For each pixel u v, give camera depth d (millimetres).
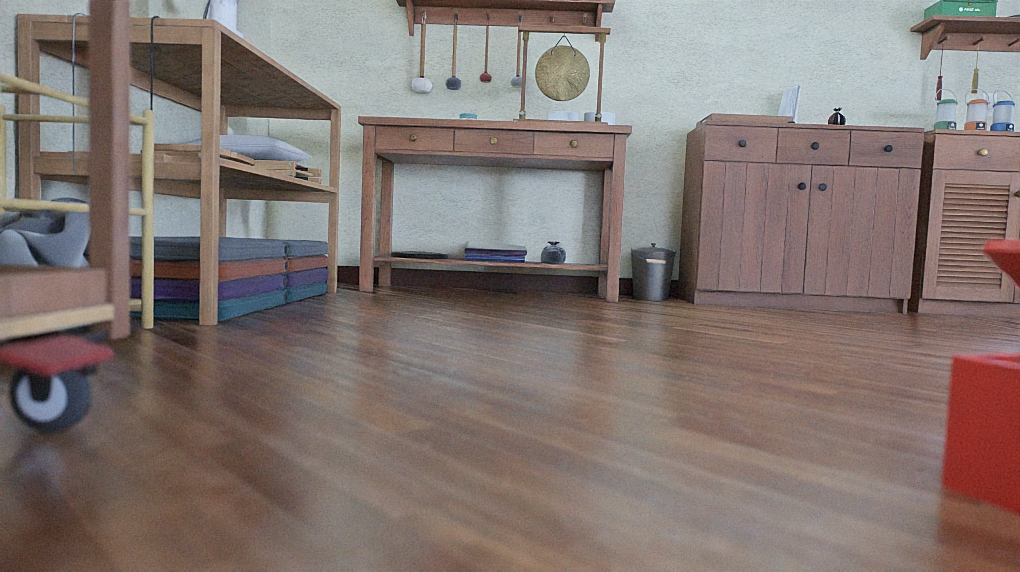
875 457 920
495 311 2556
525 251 3388
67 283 807
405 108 3603
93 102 866
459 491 735
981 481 772
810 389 1356
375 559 574
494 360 1531
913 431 1065
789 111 3430
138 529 612
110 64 862
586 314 2584
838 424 1089
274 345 1608
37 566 539
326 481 749
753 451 925
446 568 564
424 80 3488
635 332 2120
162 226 2646
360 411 1047
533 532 640
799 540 646
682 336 2069
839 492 780
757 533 658
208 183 1857
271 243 2340
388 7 3571
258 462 800
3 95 1836
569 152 3120
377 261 3400
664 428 1022
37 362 582
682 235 3549
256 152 2584
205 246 1870
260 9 3465
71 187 2120
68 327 856
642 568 578
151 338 1635
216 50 1841
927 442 1005
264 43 3533
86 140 2180
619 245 3136
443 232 3640
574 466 832
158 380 1198
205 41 1832
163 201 2645
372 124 3137
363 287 3194
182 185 2715
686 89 3542
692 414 1114
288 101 2848
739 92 3533
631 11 3526
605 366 1514
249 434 909
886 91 3505
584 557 593
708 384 1363
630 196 3590
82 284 834
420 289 3444
